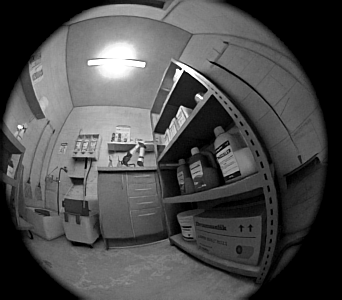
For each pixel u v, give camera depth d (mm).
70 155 1147
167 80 951
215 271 184
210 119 553
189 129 630
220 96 299
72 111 1471
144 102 2158
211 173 466
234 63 398
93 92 1466
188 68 462
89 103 1672
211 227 360
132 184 934
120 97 1852
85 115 1586
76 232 425
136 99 2024
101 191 774
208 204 802
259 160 183
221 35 301
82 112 1582
